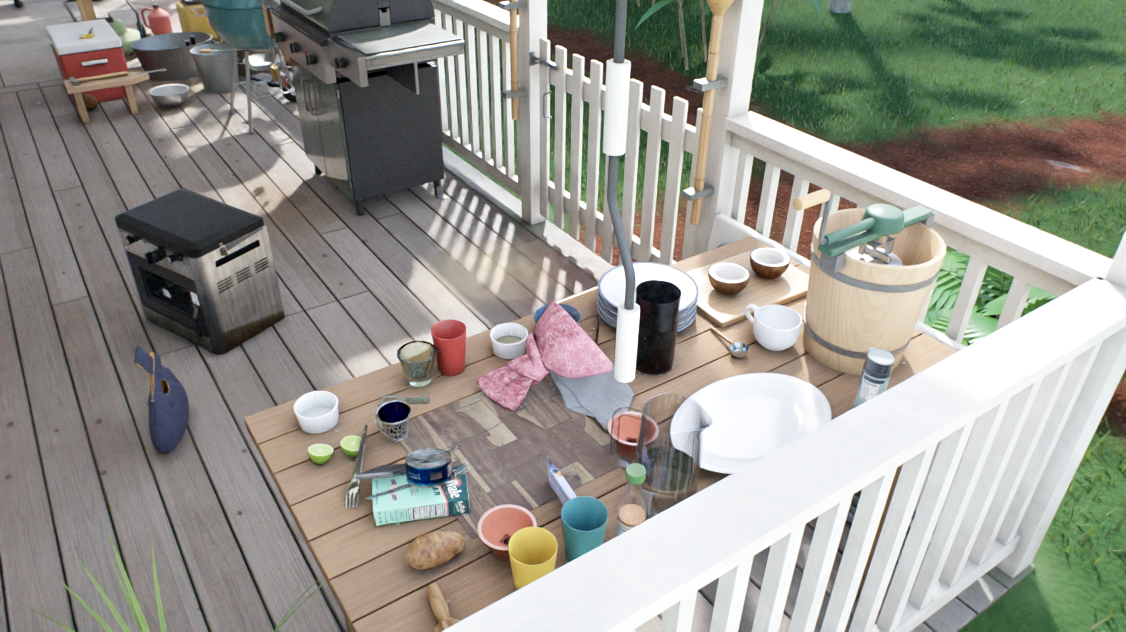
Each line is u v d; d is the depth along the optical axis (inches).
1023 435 76.63
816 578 61.92
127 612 87.01
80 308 135.47
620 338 37.52
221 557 93.24
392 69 148.75
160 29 267.71
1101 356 76.40
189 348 126.50
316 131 166.98
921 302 71.14
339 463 64.49
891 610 77.19
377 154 159.91
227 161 186.21
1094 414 79.71
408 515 59.07
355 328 131.49
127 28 278.72
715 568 47.16
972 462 70.54
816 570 61.64
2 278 143.24
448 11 166.39
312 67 150.98
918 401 59.35
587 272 146.89
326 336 129.56
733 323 81.28
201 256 116.22
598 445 66.43
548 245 155.36
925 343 78.92
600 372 68.90
